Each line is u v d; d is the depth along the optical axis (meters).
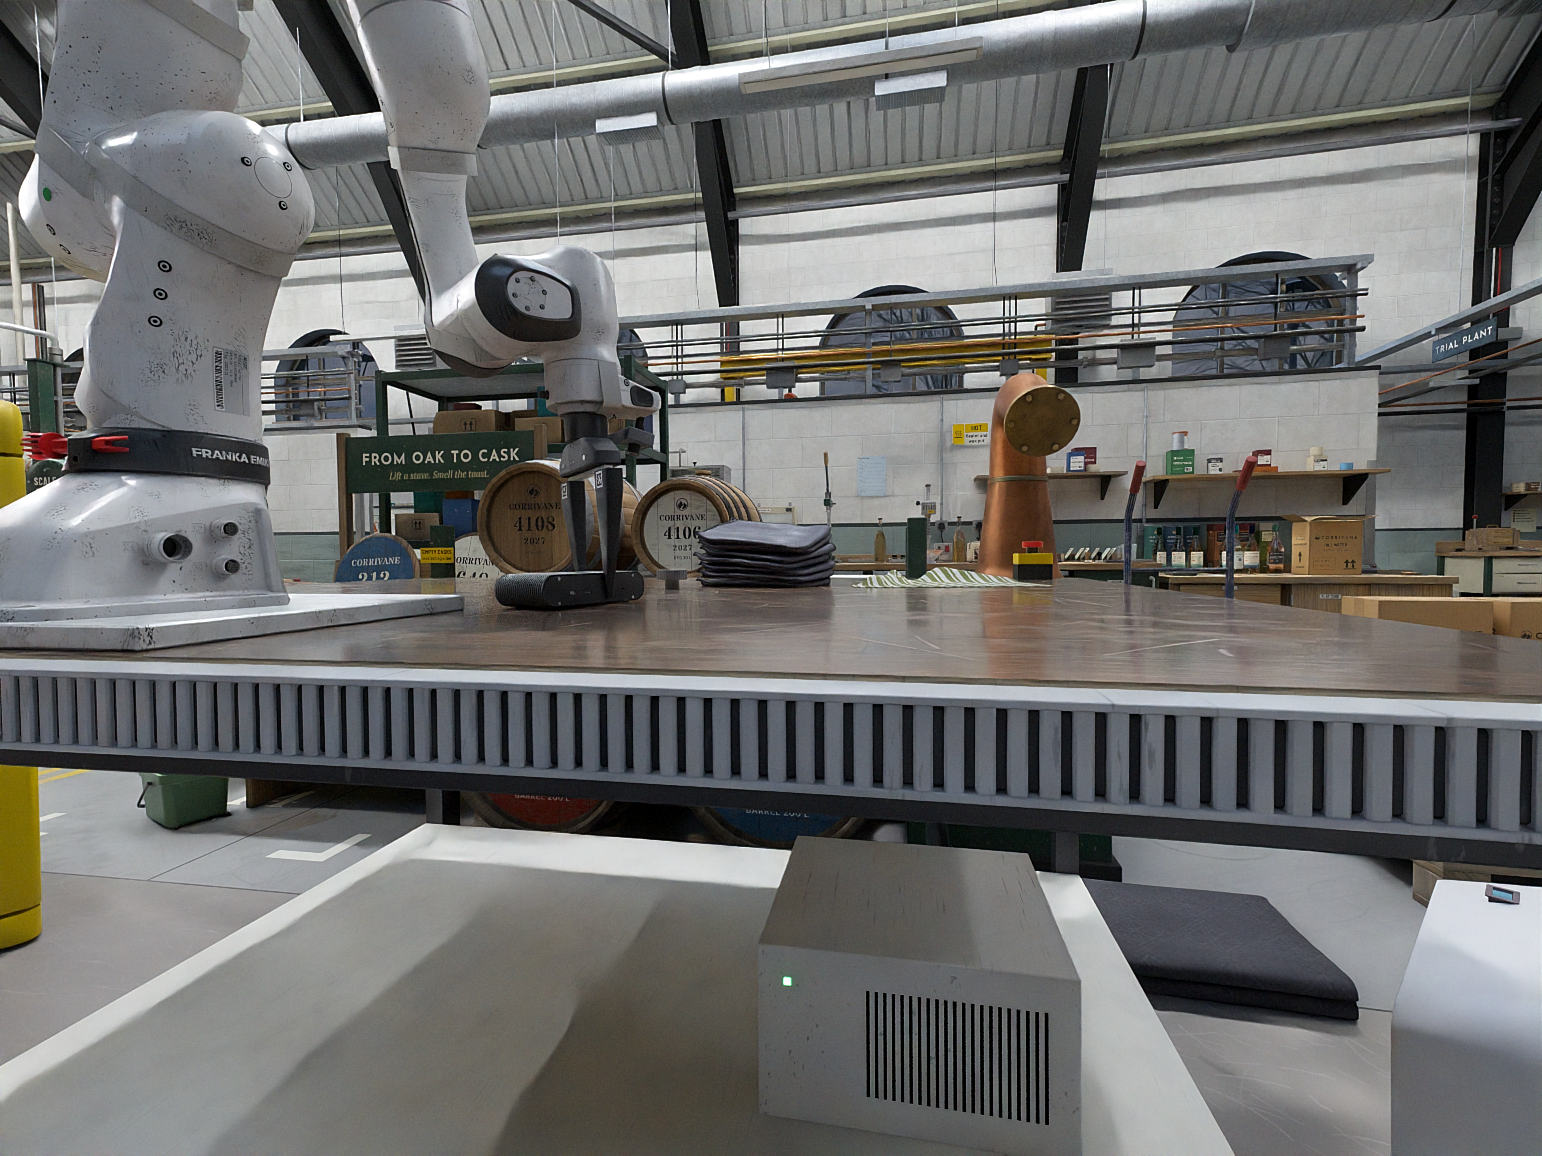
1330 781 0.259
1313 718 0.258
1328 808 0.260
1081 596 0.876
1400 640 0.435
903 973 0.817
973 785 0.287
